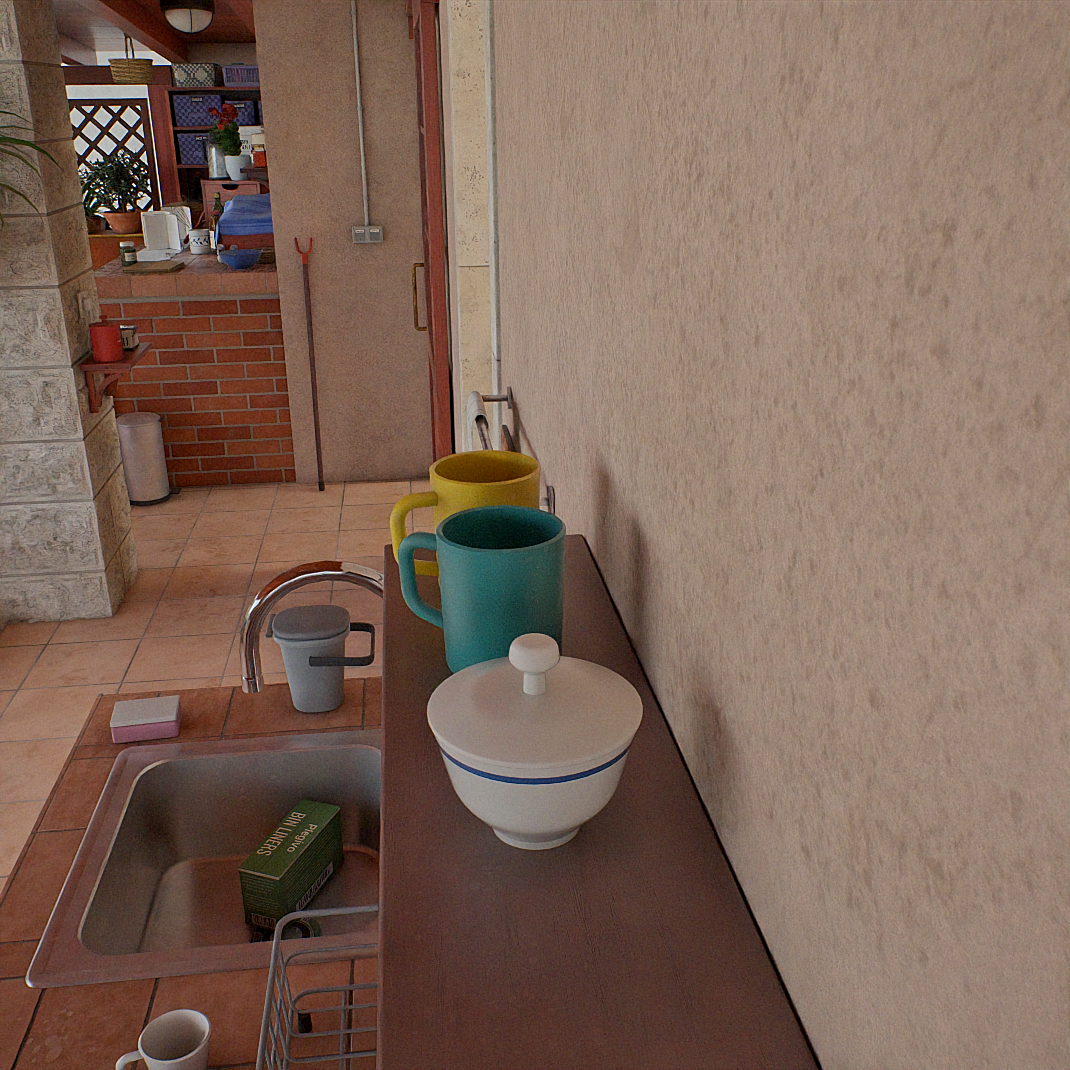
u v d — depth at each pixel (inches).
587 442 35.77
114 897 53.00
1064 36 9.45
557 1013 17.82
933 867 12.74
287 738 62.20
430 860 21.43
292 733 63.00
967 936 12.01
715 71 19.61
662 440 25.20
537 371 48.23
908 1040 13.67
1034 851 10.59
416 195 198.56
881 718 13.97
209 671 144.28
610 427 31.57
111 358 149.72
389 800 23.28
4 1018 43.55
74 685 141.16
